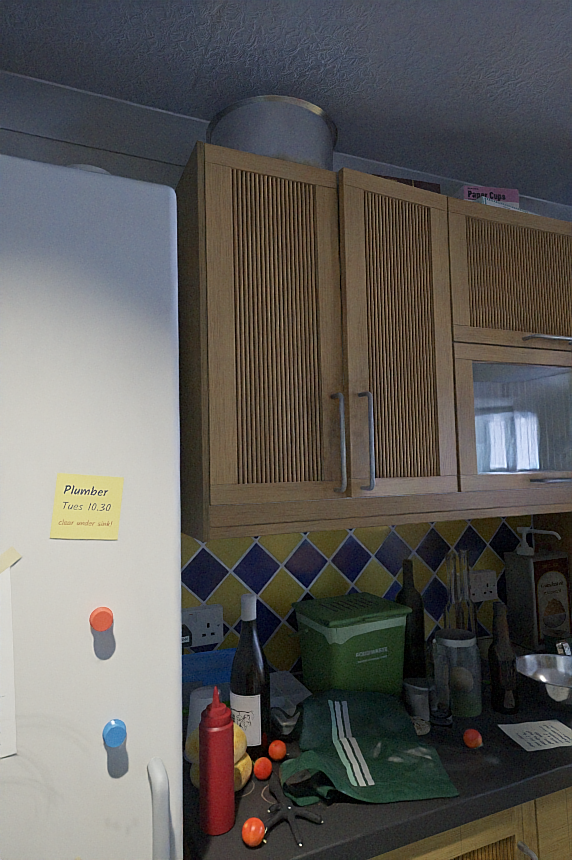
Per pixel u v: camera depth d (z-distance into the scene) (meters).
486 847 0.938
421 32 1.129
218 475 1.005
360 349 1.130
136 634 0.652
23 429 0.619
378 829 0.842
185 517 1.116
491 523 1.765
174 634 0.670
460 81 1.275
